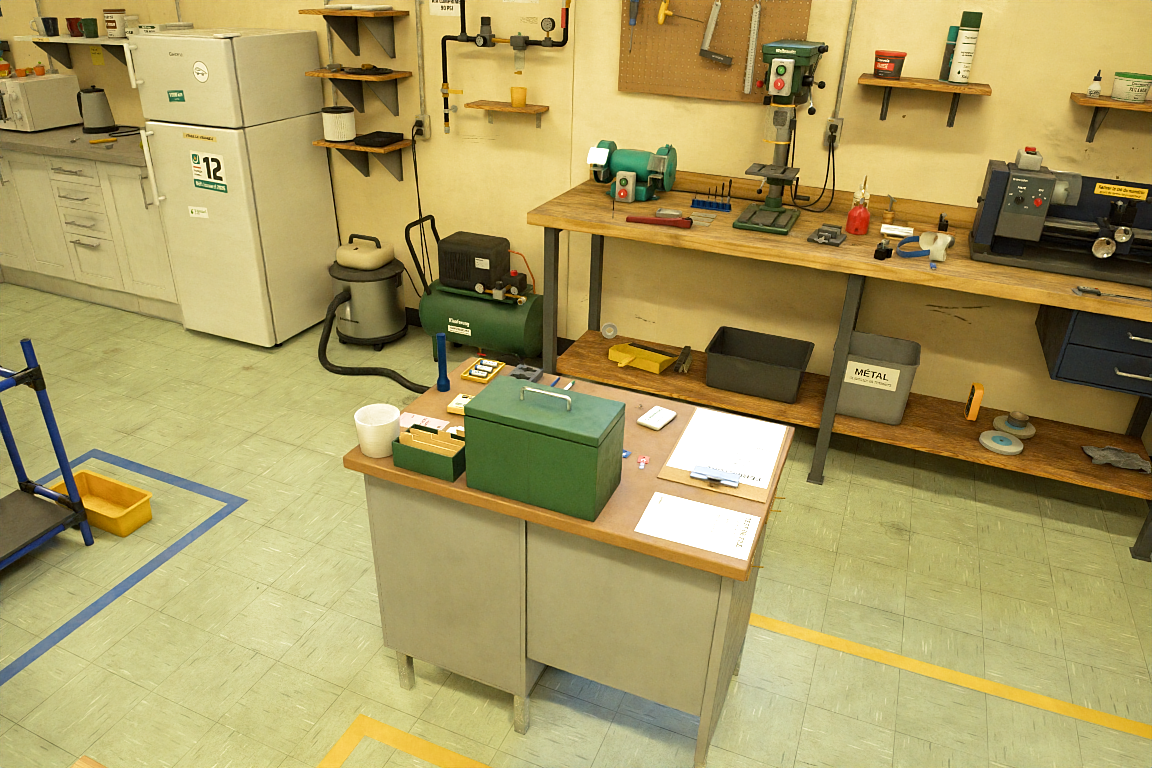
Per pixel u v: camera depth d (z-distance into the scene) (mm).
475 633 1837
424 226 3947
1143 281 2435
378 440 1674
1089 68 2623
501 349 3662
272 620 2292
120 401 3410
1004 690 2131
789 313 3407
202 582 2422
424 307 3706
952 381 3255
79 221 4075
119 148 3843
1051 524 2815
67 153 3828
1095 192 2629
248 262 3654
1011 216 2540
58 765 1833
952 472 3107
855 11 2829
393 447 1650
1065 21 2594
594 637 1697
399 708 2032
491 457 1553
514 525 1641
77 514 2481
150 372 3663
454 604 1822
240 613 2312
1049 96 2704
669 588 1557
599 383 3700
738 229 2842
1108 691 2130
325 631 2262
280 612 2322
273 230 3699
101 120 4172
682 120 3238
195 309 3931
